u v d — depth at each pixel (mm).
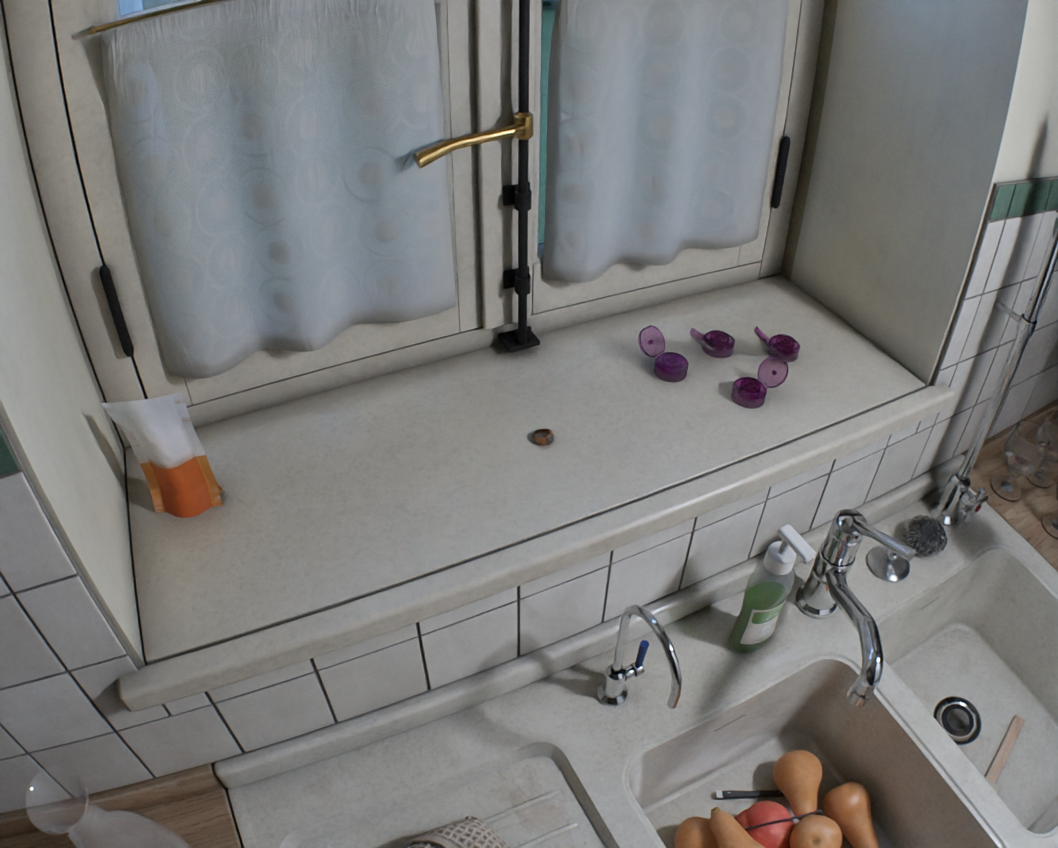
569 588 823
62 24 541
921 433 1016
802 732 1004
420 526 760
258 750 758
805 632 942
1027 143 758
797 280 1149
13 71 549
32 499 466
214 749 724
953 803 749
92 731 626
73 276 695
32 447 474
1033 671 1011
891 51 833
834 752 955
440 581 707
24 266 544
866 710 885
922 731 815
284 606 678
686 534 869
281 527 754
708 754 919
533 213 913
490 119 799
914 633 1061
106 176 654
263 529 751
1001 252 845
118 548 669
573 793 793
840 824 857
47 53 551
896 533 1074
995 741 962
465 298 943
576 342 1016
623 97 855
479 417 893
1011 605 1048
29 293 549
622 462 836
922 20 768
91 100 601
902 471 1058
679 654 922
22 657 537
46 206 639
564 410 905
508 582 727
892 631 1001
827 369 978
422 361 973
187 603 673
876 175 935
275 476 811
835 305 1086
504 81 778
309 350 842
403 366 964
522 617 817
